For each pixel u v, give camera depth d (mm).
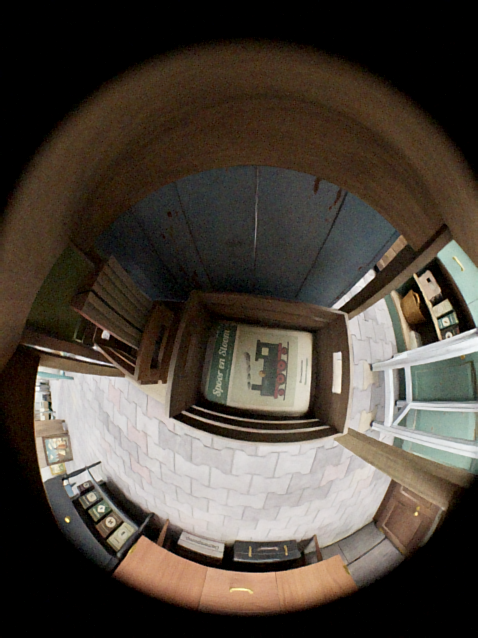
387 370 279
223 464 289
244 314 323
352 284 209
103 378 374
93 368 153
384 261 513
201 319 288
